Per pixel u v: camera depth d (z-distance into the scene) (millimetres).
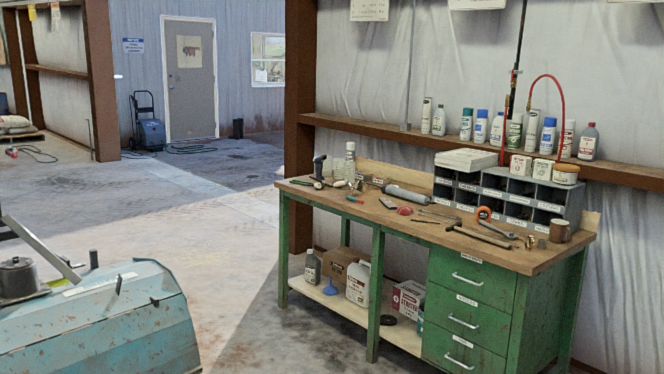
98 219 5188
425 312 2616
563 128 2590
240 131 9798
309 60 4110
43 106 9805
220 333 3227
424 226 2576
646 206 2605
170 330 2670
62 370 2315
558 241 2401
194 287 3818
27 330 2336
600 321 2853
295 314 3482
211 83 9523
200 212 5501
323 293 3400
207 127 9655
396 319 3075
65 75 8015
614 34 2580
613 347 2826
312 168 4378
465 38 3173
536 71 2892
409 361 3005
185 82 9169
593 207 2787
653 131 2533
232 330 3265
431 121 3471
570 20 2724
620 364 2827
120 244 4575
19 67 10368
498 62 3045
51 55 8983
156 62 8745
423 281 3737
